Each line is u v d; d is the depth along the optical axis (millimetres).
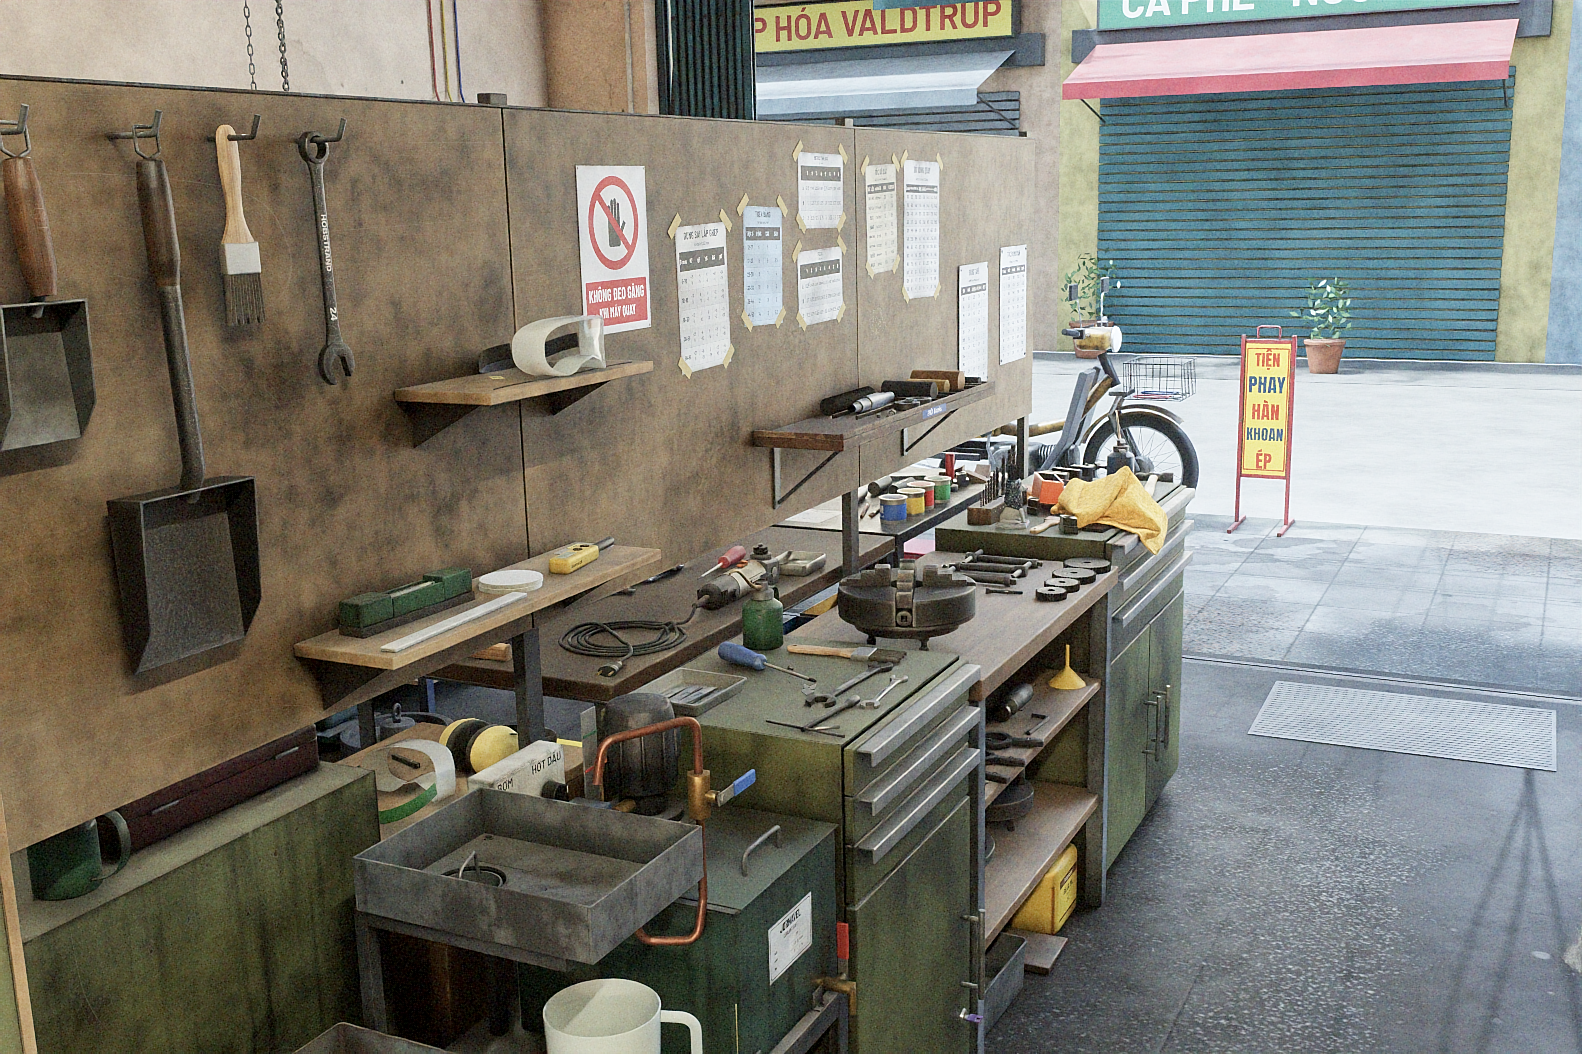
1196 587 6466
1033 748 3092
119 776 1636
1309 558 6914
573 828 2038
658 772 2242
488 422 2150
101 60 4256
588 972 2108
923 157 3477
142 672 1653
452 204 2047
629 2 5838
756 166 2785
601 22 5907
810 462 3075
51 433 1488
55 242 1520
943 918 2658
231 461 1741
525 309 2206
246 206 1733
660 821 1973
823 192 3034
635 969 2071
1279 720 4843
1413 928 3492
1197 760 4535
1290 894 3672
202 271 1684
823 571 3299
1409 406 11448
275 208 1771
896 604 2801
